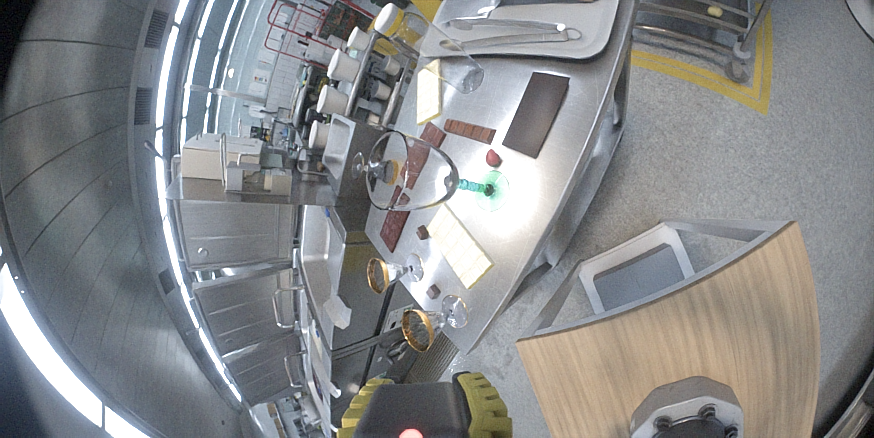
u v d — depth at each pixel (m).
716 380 0.115
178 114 1.697
